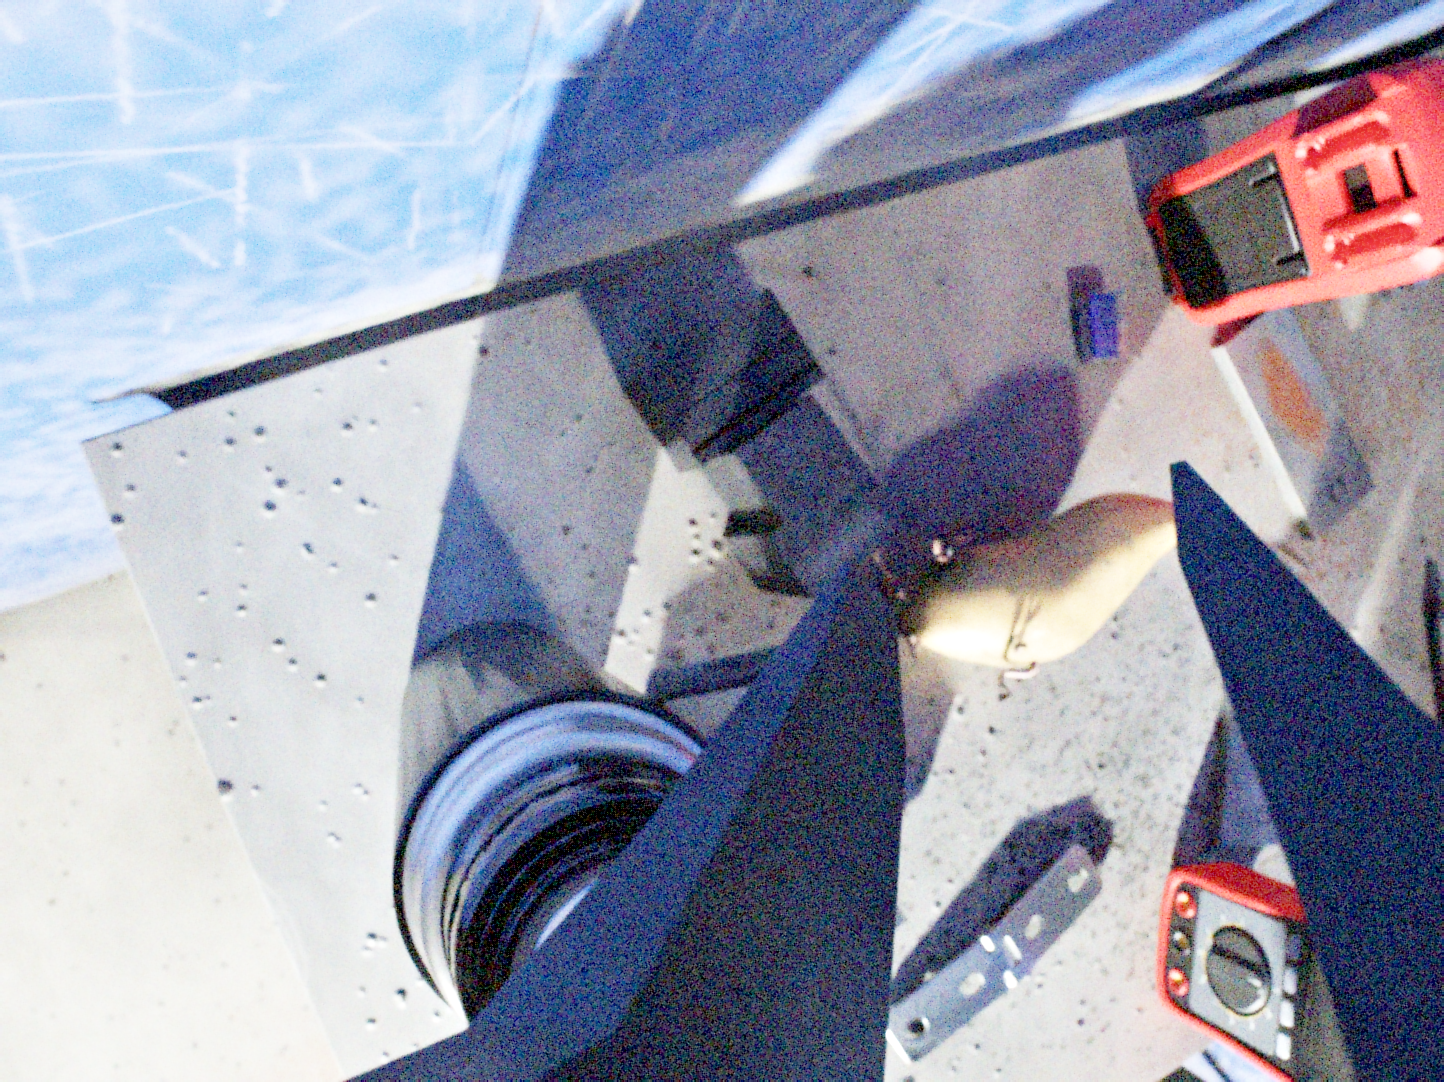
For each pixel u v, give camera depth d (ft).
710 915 0.258
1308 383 1.524
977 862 1.388
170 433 1.091
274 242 0.798
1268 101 1.533
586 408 1.224
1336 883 0.164
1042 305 1.410
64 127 0.501
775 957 0.276
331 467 1.140
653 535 1.250
